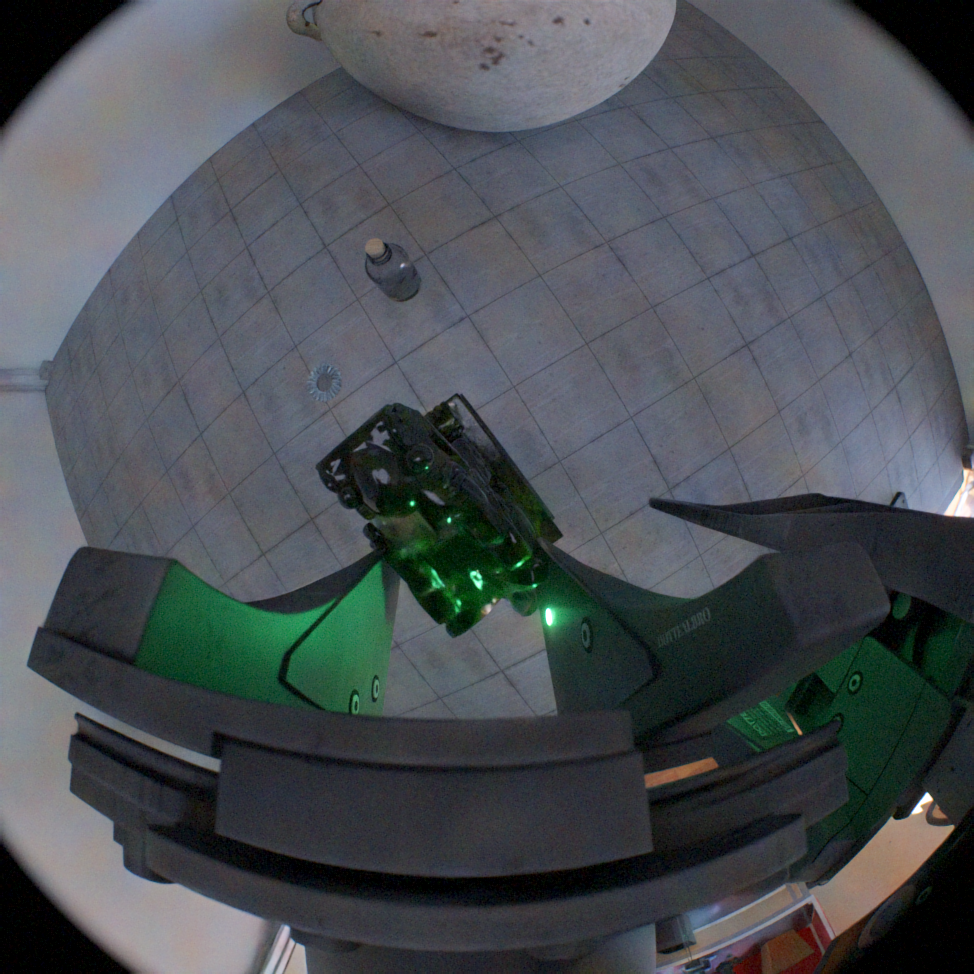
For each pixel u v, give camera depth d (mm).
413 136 350
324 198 365
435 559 116
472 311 379
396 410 103
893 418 361
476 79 195
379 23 135
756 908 1306
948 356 333
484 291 375
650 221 355
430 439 113
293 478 409
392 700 439
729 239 350
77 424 419
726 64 294
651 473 391
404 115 345
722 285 360
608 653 72
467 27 139
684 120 326
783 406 373
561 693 106
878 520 67
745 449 382
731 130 322
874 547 66
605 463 392
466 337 382
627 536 400
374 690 99
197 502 419
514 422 391
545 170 352
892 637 75
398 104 256
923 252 283
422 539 110
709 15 262
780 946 631
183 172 344
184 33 119
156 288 386
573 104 243
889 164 233
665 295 366
